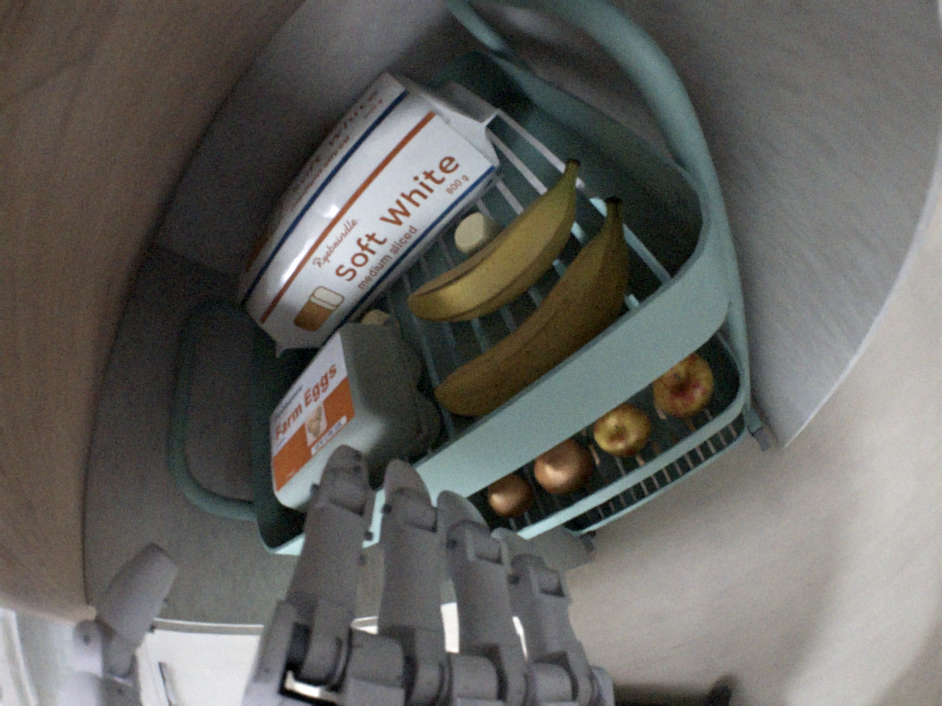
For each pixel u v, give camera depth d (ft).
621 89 0.731
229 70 0.546
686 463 2.022
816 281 0.486
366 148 0.846
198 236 1.388
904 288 1.333
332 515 0.268
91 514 0.640
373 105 0.830
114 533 0.672
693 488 2.204
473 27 0.831
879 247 0.248
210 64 0.331
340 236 0.974
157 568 0.204
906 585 0.785
